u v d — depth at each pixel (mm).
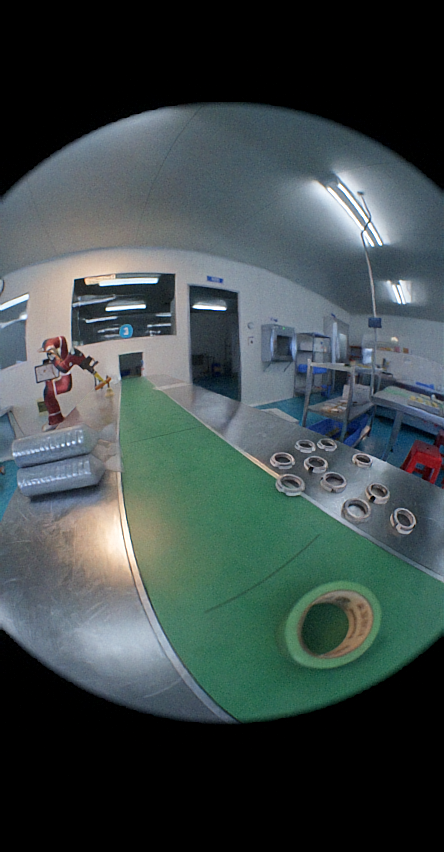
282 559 184
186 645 70
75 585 103
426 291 1350
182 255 1978
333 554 172
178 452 467
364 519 211
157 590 138
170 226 1313
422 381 1983
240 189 755
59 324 1447
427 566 71
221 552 203
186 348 2504
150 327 5923
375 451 1647
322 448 458
